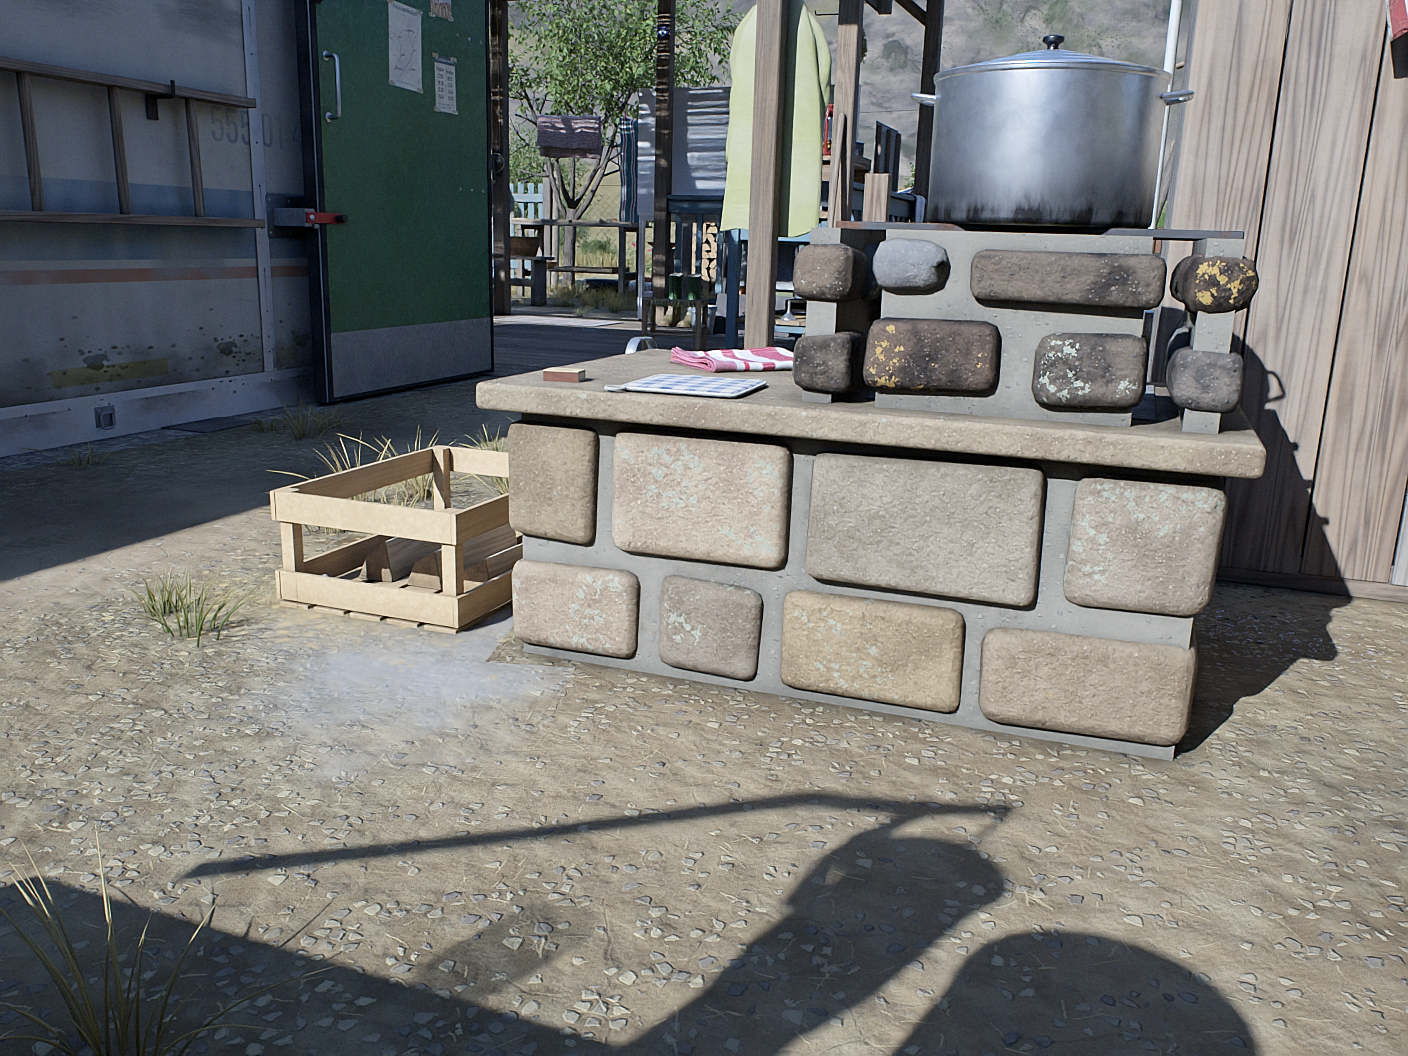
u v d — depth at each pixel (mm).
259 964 1005
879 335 1475
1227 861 1226
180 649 1743
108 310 3388
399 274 4458
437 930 1063
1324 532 2191
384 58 4221
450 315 4825
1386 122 2011
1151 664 1432
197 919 1067
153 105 3444
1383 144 2019
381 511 1841
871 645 1554
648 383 1610
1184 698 1433
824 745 1480
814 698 1622
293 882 1133
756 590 1617
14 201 3066
